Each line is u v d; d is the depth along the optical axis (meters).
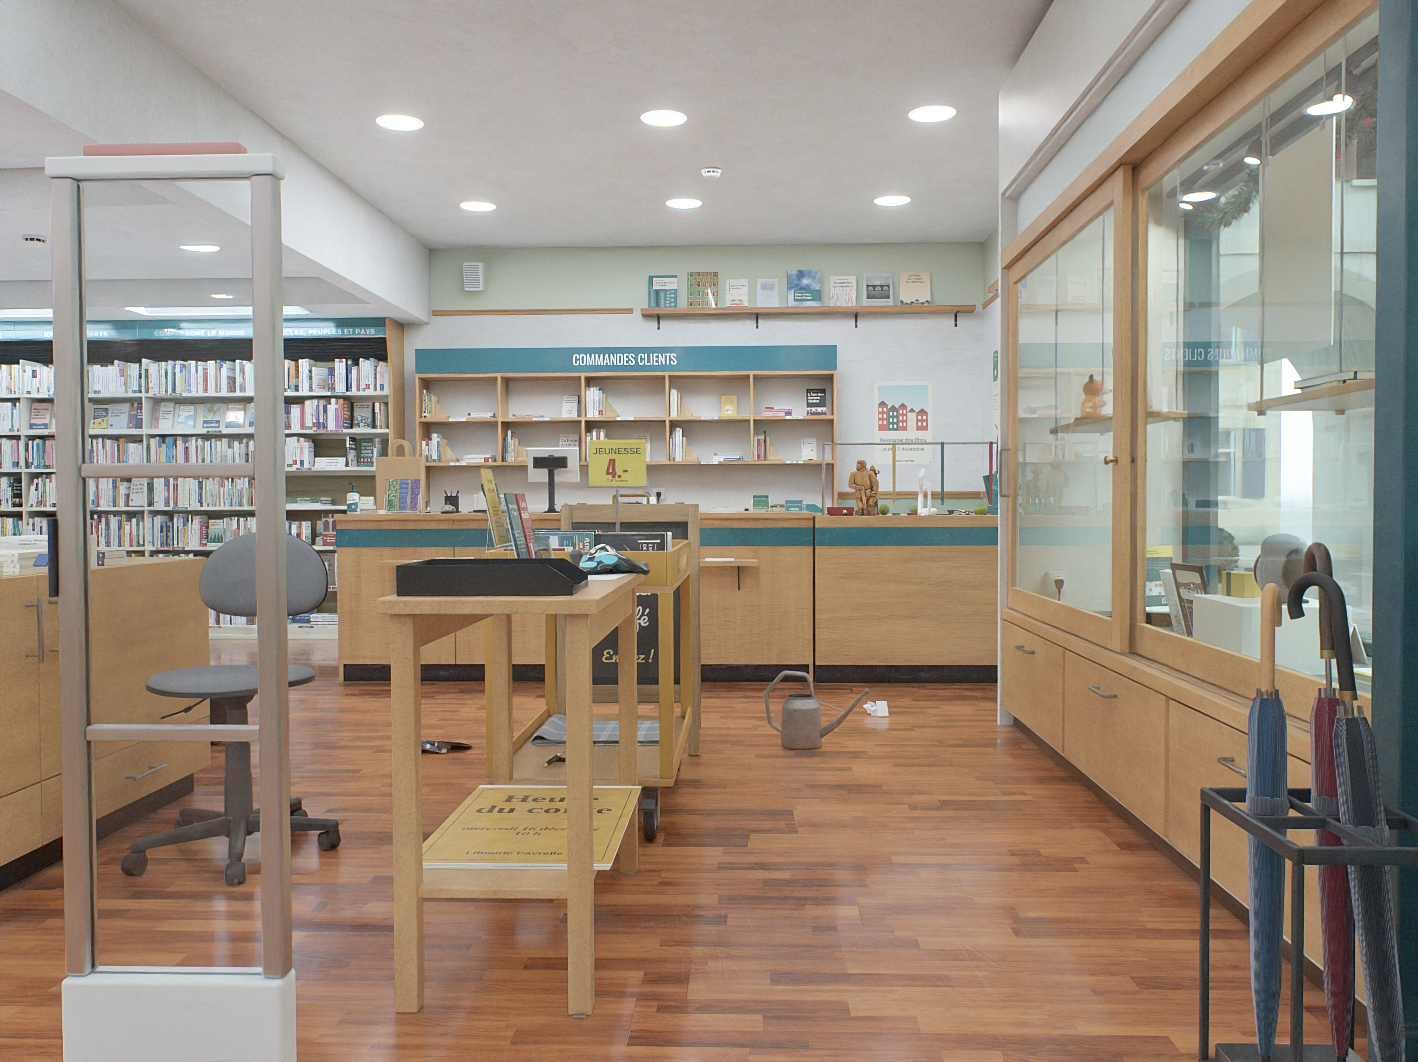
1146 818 3.054
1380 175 1.891
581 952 2.121
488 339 8.188
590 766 2.121
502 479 8.197
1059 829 3.310
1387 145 1.869
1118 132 3.935
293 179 5.772
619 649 2.923
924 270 8.063
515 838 2.416
